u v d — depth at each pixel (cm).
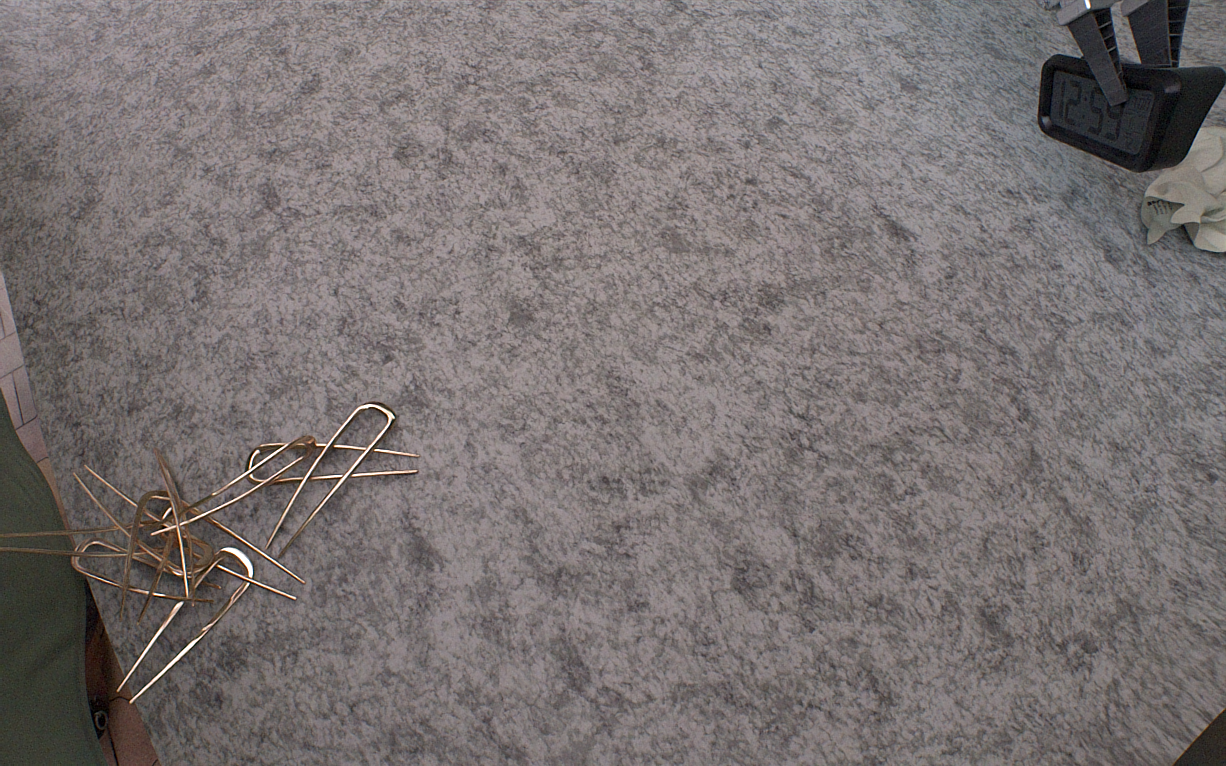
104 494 47.5
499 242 58.3
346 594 44.7
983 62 70.6
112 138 64.8
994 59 71.1
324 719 41.1
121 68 70.3
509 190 61.0
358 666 42.6
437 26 71.6
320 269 56.8
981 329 54.6
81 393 51.3
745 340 54.0
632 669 42.8
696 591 45.0
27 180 62.4
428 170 62.1
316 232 58.7
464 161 62.6
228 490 47.9
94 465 48.5
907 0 75.4
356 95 66.6
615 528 46.9
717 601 44.7
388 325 54.4
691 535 46.7
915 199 60.9
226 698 41.3
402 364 52.7
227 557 44.8
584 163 62.6
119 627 43.0
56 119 66.6
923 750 40.2
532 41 70.5
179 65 69.8
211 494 44.0
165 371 52.3
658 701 41.9
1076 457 49.4
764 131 64.6
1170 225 60.1
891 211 60.2
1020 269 57.5
